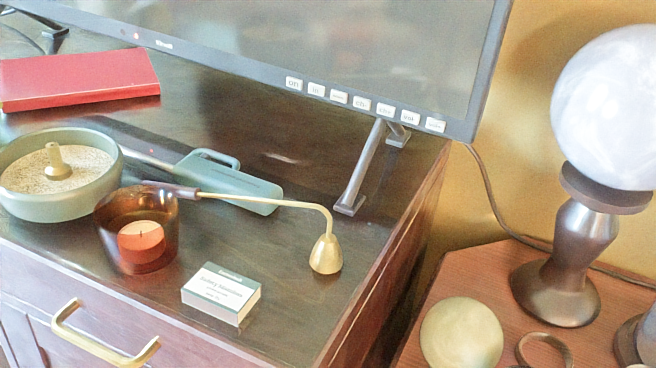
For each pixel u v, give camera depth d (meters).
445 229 0.857
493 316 0.559
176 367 0.528
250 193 0.543
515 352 0.627
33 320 0.614
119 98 0.705
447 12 0.494
